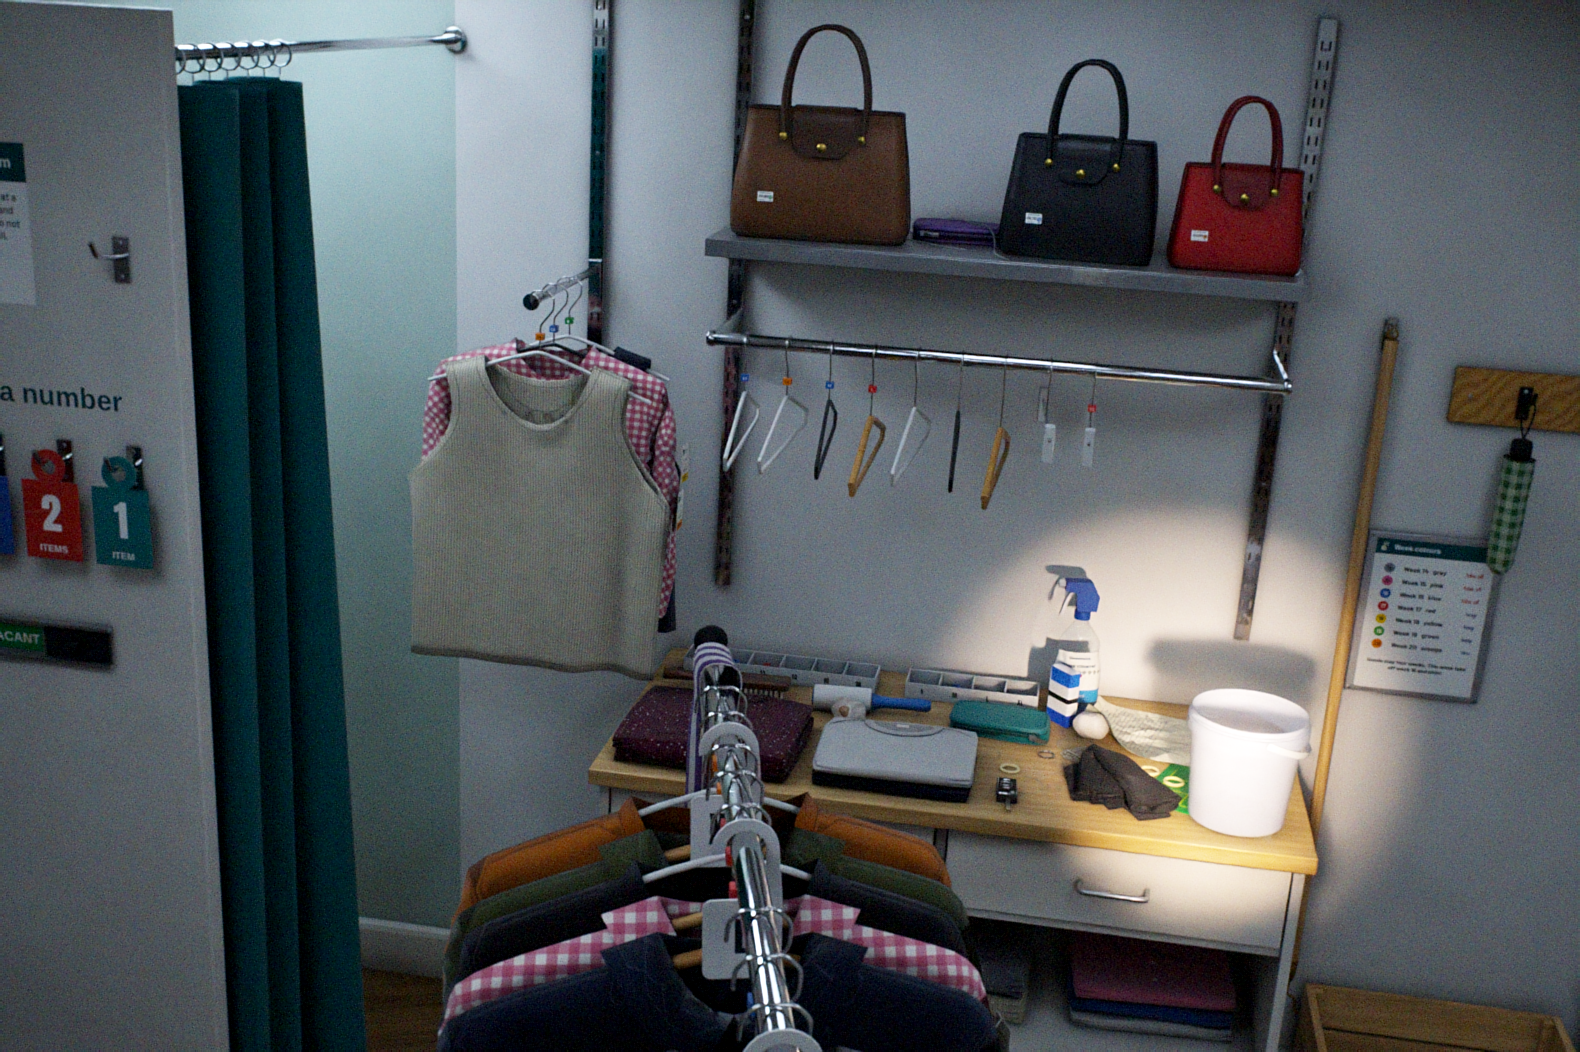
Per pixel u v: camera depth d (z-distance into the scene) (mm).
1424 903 3402
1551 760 3274
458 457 3091
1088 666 3265
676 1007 1447
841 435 3328
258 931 2602
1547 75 2927
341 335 3446
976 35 3068
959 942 1603
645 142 3226
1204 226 2869
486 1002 1449
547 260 3327
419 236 3357
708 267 3276
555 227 3305
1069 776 3006
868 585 3408
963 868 2924
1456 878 3376
